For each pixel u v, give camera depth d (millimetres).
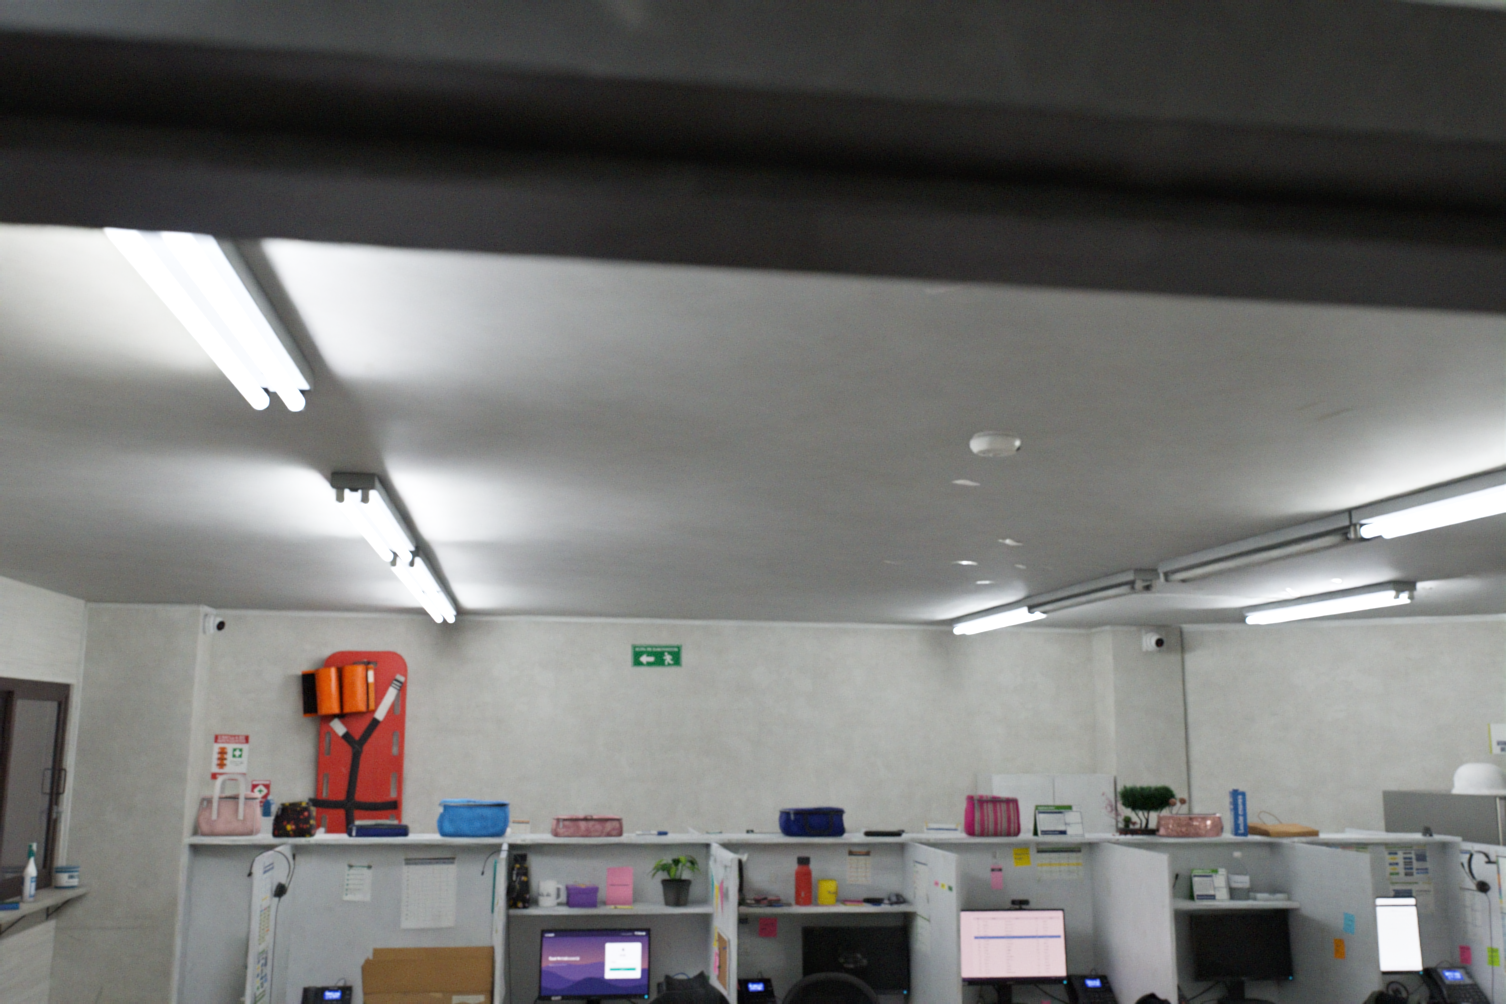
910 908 5604
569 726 7699
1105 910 5799
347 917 5486
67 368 2512
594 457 3279
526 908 5408
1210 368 2435
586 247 479
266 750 7440
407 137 391
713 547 4849
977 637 8136
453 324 2216
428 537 4669
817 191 406
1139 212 420
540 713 7687
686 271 1950
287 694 7505
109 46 341
